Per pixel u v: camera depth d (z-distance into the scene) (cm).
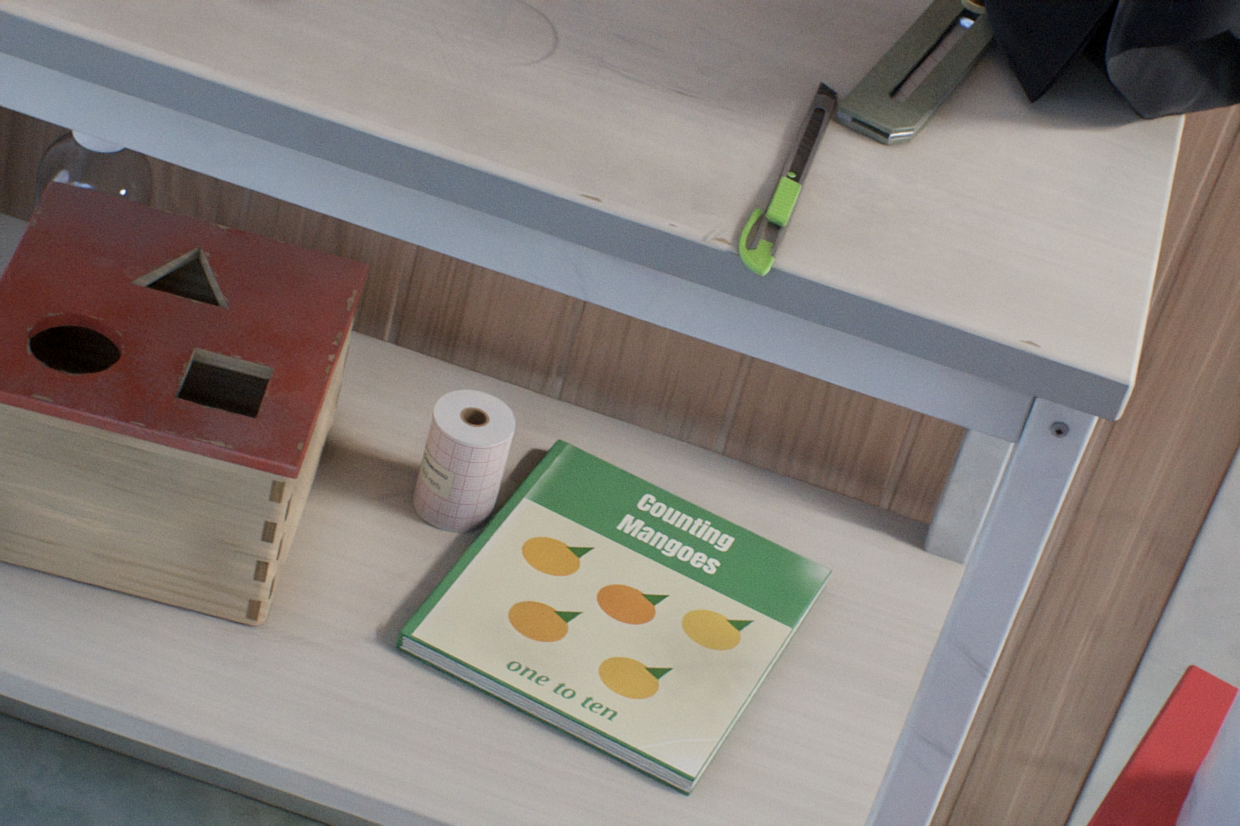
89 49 126.1
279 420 151.8
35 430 150.4
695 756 154.7
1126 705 180.5
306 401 153.3
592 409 177.9
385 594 160.6
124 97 129.4
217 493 151.3
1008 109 136.9
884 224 128.1
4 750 202.7
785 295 124.9
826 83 135.3
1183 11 125.0
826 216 127.6
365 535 163.6
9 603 154.3
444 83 128.9
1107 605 177.2
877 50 138.3
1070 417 126.6
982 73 138.7
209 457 150.0
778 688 161.6
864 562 170.8
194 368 167.6
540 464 169.1
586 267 128.8
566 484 168.2
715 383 174.7
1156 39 125.8
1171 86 135.8
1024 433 127.8
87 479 151.9
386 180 126.4
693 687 158.4
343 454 168.1
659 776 154.4
